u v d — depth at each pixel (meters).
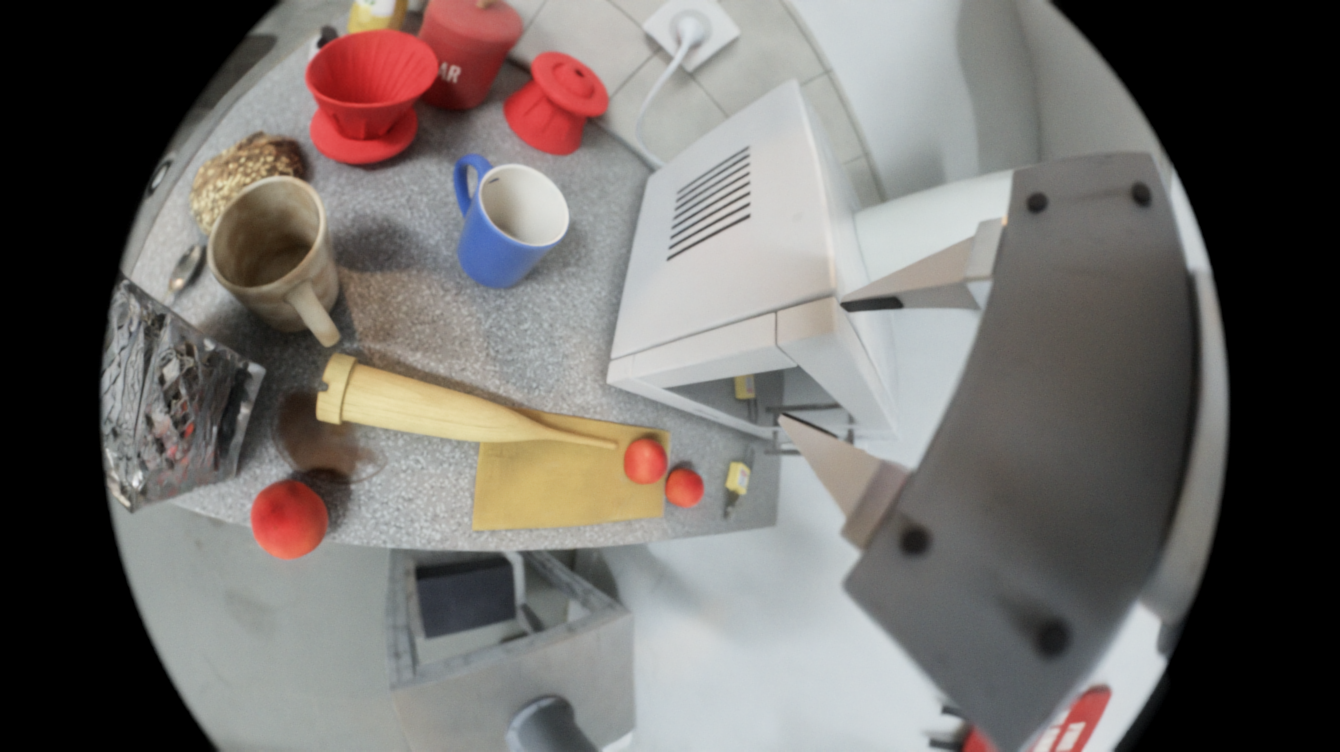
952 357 0.501
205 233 0.075
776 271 0.215
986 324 0.052
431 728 0.259
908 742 0.342
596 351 0.361
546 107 0.268
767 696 0.573
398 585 0.510
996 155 0.271
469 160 0.187
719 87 0.313
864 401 0.293
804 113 0.228
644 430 0.406
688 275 0.289
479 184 0.182
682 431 0.461
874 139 0.339
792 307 0.199
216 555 0.352
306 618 0.532
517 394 0.291
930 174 0.360
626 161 0.414
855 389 0.262
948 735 0.298
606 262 0.379
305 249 0.151
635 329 0.333
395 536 0.203
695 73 0.297
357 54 0.104
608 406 0.369
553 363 0.321
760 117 0.271
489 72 0.207
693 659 0.738
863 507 0.076
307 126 0.127
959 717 0.293
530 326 0.304
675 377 0.298
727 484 0.530
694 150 0.349
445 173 0.236
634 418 0.396
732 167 0.283
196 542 0.302
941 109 0.251
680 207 0.332
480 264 0.234
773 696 0.564
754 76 0.289
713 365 0.254
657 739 0.724
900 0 0.134
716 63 0.279
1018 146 0.235
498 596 0.791
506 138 0.280
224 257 0.077
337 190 0.166
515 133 0.287
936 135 0.293
